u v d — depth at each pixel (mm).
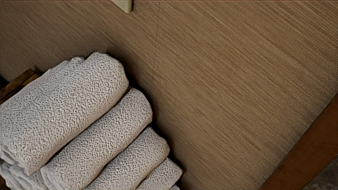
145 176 600
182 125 563
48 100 494
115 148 539
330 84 331
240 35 367
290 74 355
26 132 472
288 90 370
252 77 393
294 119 390
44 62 802
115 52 561
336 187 1736
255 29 349
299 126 392
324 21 296
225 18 366
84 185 527
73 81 504
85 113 498
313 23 304
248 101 422
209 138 533
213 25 384
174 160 664
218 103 464
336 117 329
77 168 514
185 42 432
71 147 517
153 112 601
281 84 371
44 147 479
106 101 515
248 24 351
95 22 544
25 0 664
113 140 537
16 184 602
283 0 309
